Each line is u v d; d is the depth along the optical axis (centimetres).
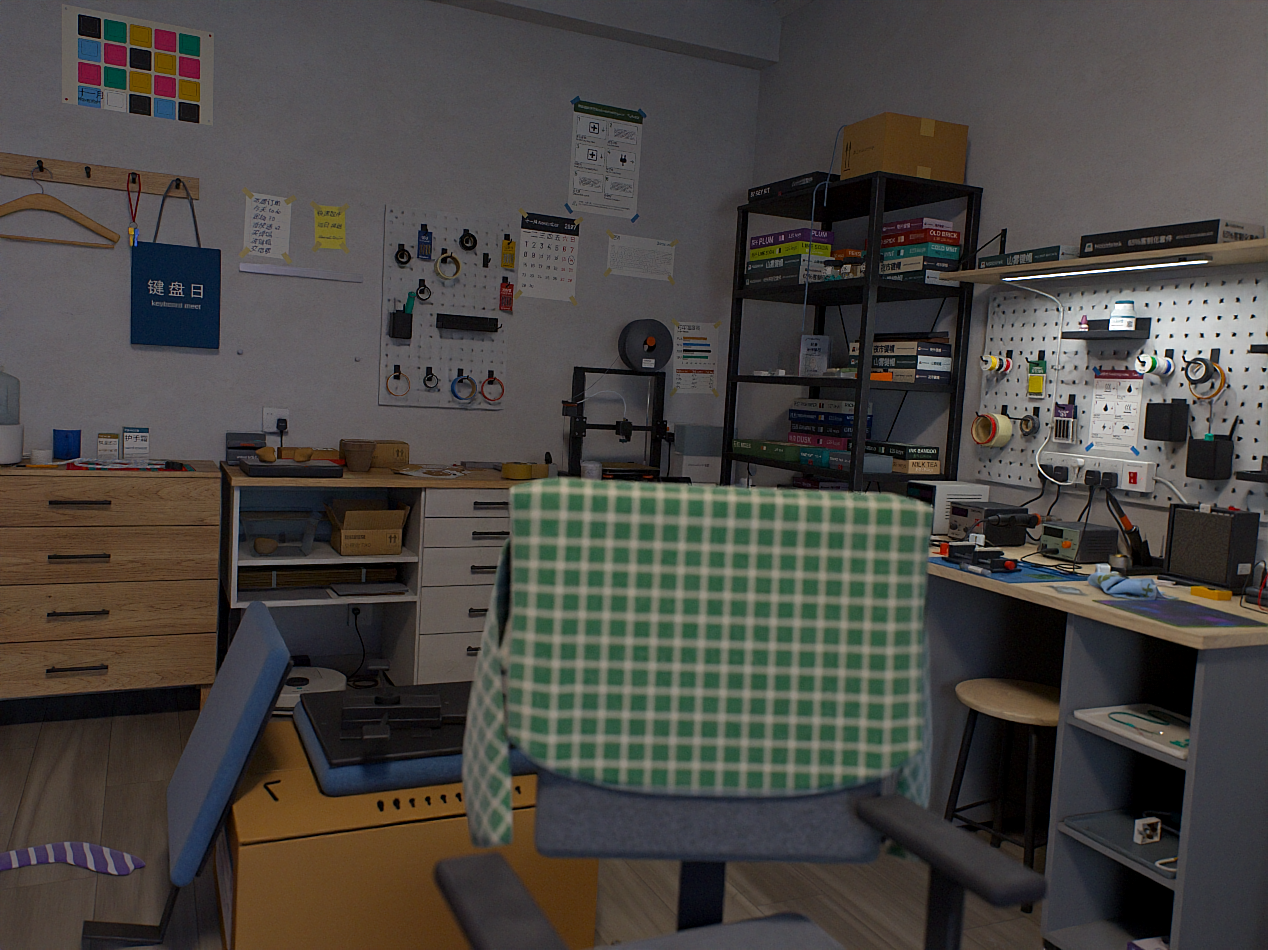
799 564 130.4
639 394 428.7
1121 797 227.3
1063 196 291.7
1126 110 273.8
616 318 421.0
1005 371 305.2
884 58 363.4
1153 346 262.7
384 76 374.0
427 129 382.1
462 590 347.0
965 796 277.1
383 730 196.5
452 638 347.3
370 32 370.5
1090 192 283.5
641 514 128.3
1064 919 223.6
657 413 404.6
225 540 343.8
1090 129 284.0
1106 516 276.9
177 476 319.0
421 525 340.8
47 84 331.9
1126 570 248.3
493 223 393.7
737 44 415.6
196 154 351.3
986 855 114.0
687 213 429.5
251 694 191.3
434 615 343.9
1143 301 265.5
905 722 131.1
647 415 406.0
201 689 331.2
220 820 192.2
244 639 216.7
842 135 384.4
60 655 310.9
